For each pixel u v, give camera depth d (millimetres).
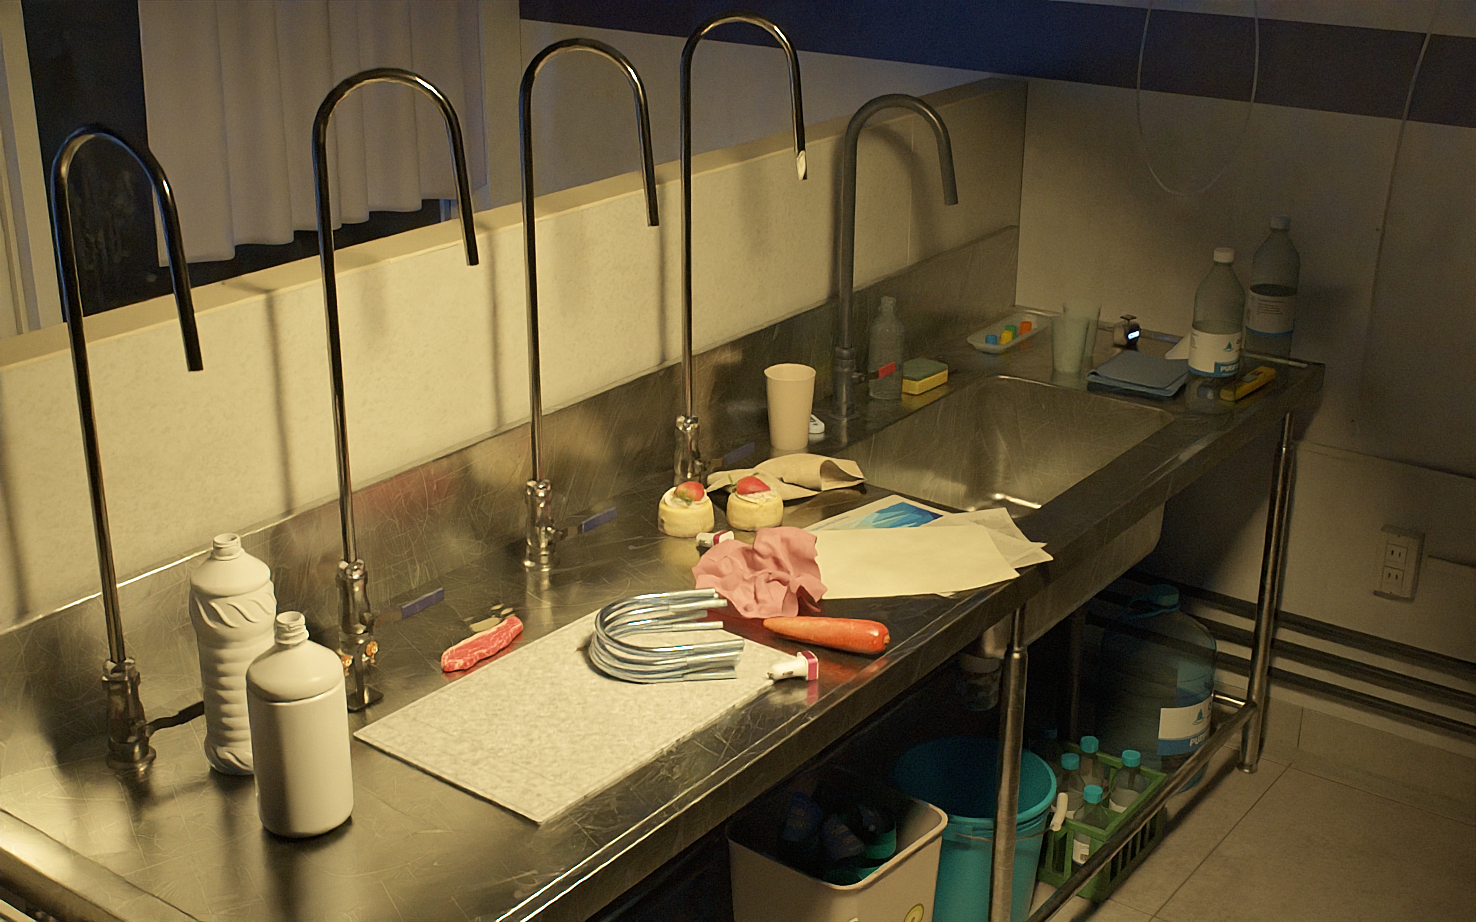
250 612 1859
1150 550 3034
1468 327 3095
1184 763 3215
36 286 3330
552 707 2055
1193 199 3327
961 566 2426
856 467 2739
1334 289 3216
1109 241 3452
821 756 3057
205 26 3419
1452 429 3160
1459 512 3194
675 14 3915
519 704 2062
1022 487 3222
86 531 1968
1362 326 3205
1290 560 3413
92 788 1897
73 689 1964
